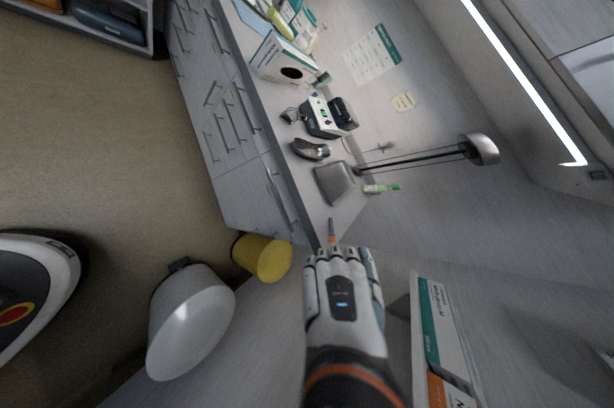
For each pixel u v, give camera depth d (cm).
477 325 39.9
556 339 34.1
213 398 38.1
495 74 37.5
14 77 59.7
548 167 36.9
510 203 48.9
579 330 34.7
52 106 63.7
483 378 31.2
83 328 50.0
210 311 48.3
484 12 31.3
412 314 36.1
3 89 56.9
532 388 28.7
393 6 59.8
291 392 35.8
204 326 46.0
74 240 50.4
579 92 24.0
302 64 44.9
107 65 83.2
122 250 62.1
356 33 70.4
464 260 59.0
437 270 59.8
